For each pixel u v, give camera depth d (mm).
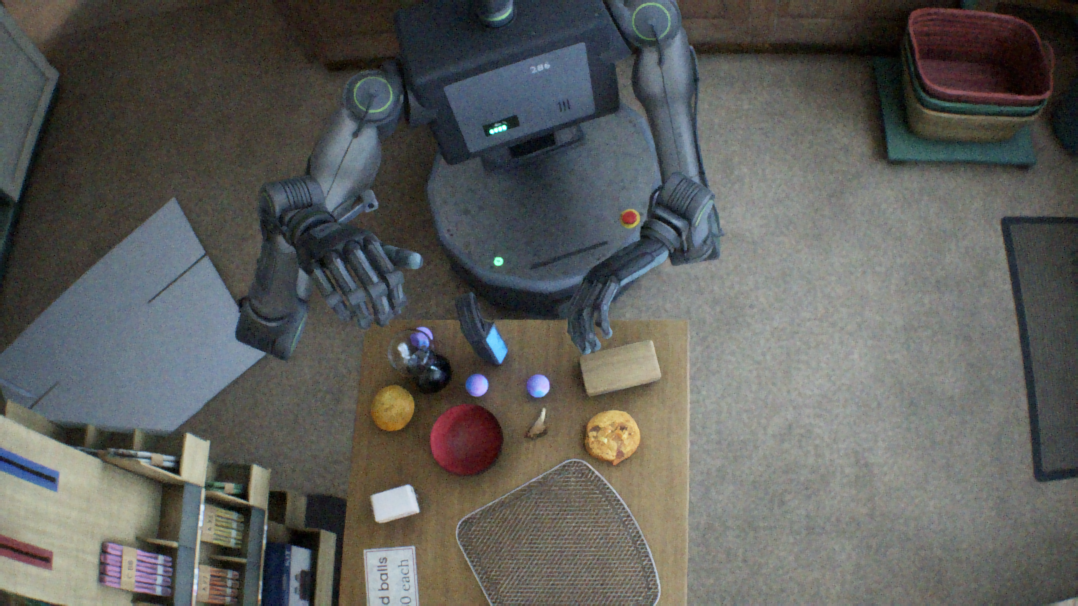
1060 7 2215
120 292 2465
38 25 3032
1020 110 1992
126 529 1134
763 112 2400
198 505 1228
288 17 2346
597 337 1445
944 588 1880
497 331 1363
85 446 1219
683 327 1432
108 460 1087
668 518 1324
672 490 1339
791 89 2417
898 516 1962
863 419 2060
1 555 768
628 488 1349
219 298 2404
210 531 1341
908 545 1933
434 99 1504
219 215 2516
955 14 2067
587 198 2079
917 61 2011
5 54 2398
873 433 2044
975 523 1924
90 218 2594
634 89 1582
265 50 2730
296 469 2202
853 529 1968
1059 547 1857
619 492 1349
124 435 1285
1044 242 2145
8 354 2450
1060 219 2164
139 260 2495
